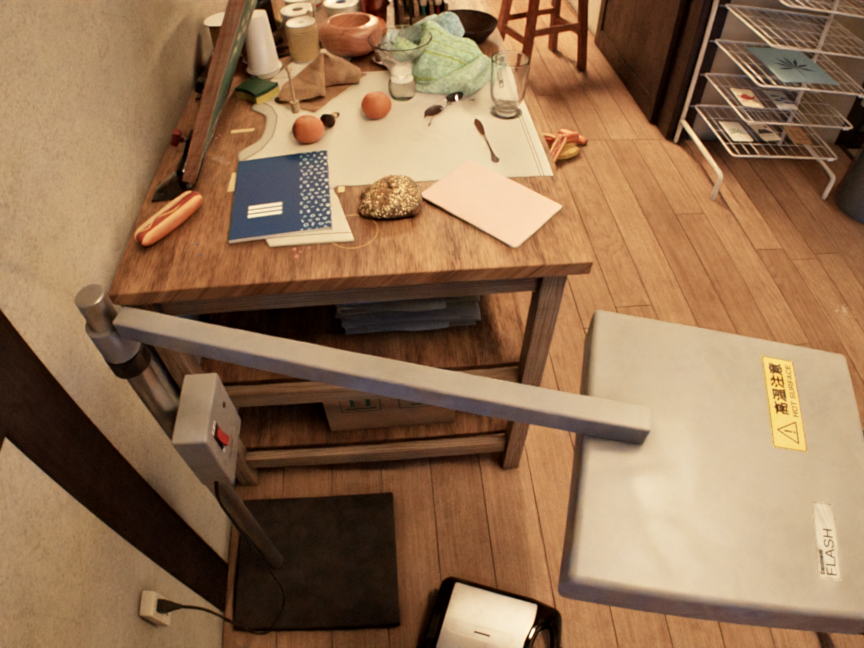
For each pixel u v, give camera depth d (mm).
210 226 989
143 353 689
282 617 1269
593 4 3295
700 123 2532
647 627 1268
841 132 2577
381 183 995
